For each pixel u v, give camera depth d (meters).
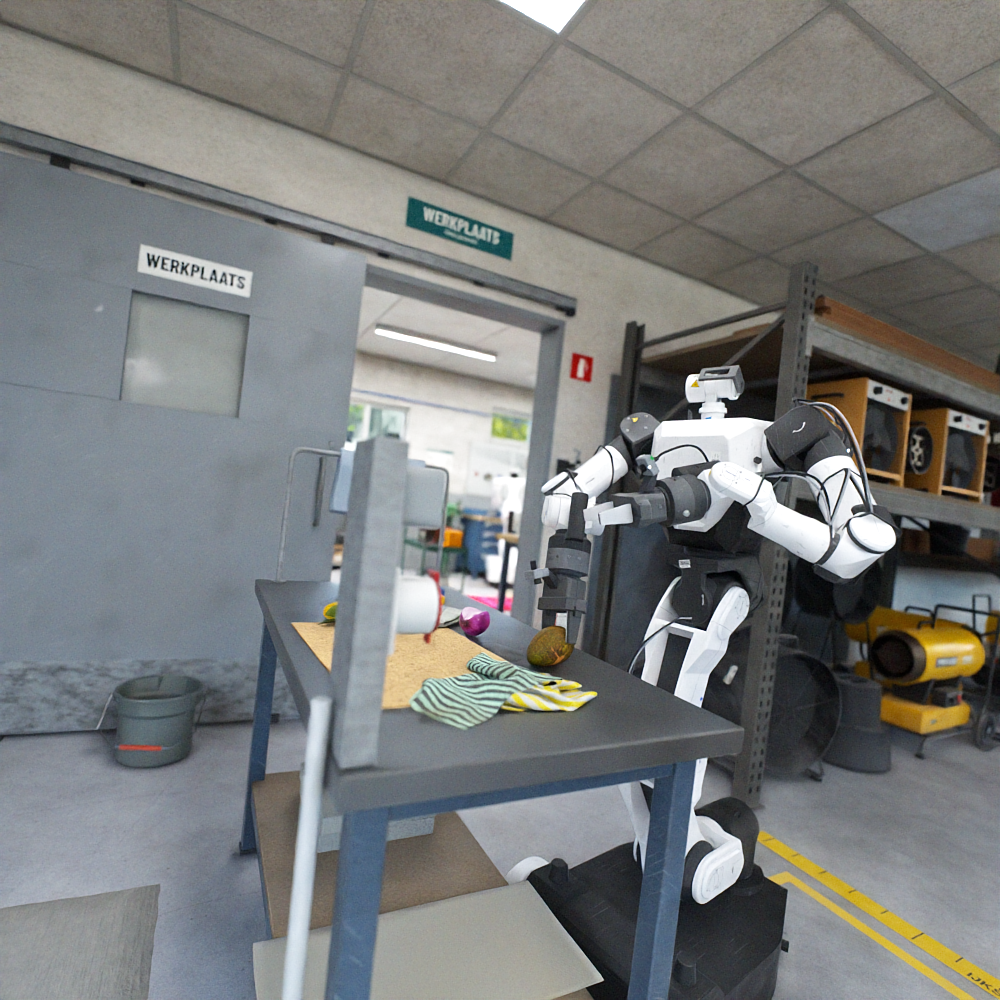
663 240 3.225
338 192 2.651
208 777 2.039
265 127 2.493
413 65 2.094
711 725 0.867
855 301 3.726
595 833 1.961
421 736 0.714
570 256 3.249
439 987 1.002
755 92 2.038
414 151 2.634
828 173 2.446
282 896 1.196
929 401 3.286
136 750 2.034
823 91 1.991
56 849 1.559
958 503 2.874
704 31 1.804
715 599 1.308
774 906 1.406
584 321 3.315
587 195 2.849
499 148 2.545
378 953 1.061
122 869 1.515
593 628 3.199
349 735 0.606
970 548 4.970
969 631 3.669
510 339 6.519
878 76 1.895
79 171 2.197
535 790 0.755
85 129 2.198
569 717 0.838
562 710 0.865
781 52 1.851
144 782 1.954
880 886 1.810
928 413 2.989
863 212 2.703
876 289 3.509
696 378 1.337
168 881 1.493
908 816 2.311
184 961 1.249
